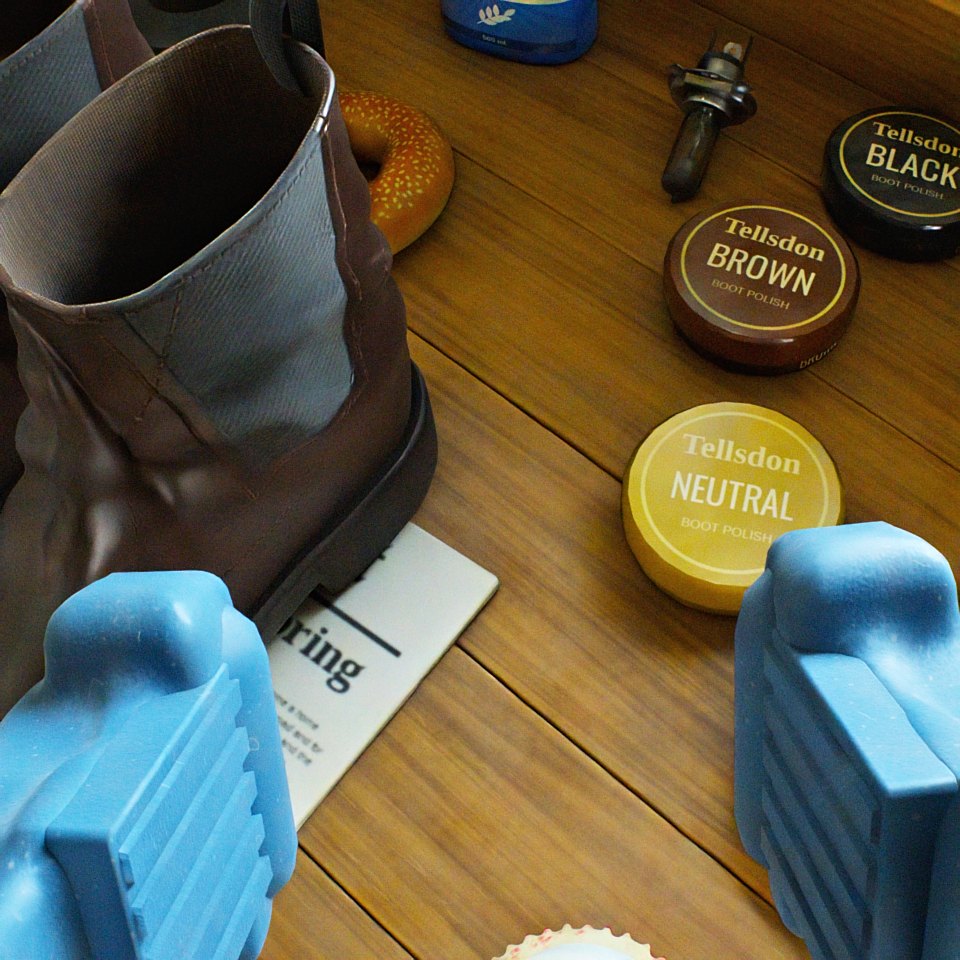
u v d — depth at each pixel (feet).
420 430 1.438
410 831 1.332
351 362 1.233
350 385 1.243
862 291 1.672
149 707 0.335
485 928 1.268
